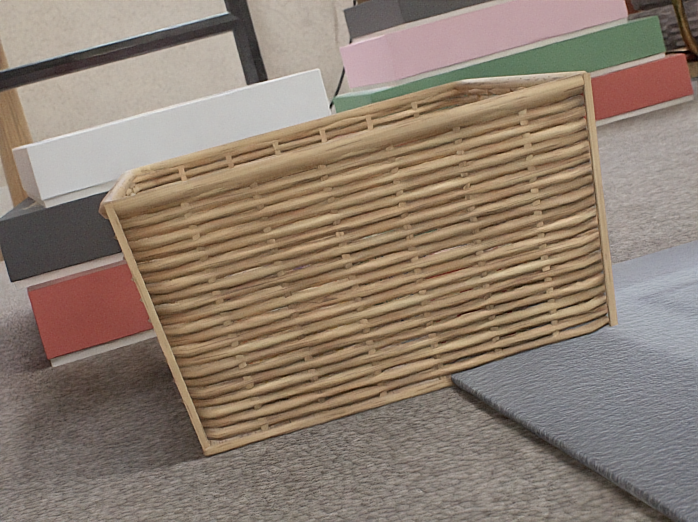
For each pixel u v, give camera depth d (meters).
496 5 1.736
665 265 0.779
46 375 0.996
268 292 0.644
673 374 0.566
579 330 0.668
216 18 1.573
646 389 0.556
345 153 0.635
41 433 0.806
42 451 0.760
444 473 0.539
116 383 0.897
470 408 0.620
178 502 0.595
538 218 0.655
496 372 0.646
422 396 0.662
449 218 0.651
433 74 1.724
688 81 1.736
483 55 1.735
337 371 0.659
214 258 0.638
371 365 0.659
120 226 0.630
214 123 1.072
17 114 2.173
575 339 0.666
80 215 1.048
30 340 1.190
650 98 1.733
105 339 1.028
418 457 0.568
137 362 0.951
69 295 1.020
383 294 0.654
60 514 0.626
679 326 0.638
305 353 0.652
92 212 1.049
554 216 0.658
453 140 0.643
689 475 0.451
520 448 0.545
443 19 1.720
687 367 0.570
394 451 0.586
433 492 0.520
